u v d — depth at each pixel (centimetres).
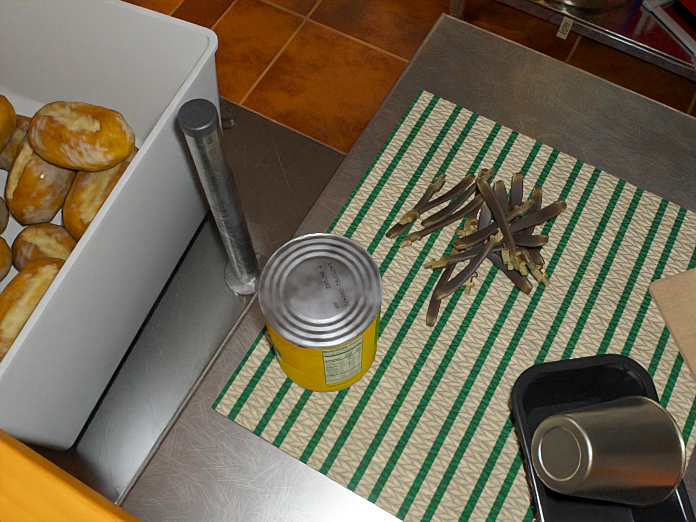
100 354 59.8
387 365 50.4
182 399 64.0
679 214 55.8
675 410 48.9
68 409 57.7
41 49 68.7
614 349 50.9
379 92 174.1
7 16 66.2
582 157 58.7
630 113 60.7
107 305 57.1
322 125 169.8
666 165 58.4
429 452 47.8
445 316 52.1
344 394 49.5
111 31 61.6
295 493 47.1
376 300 41.7
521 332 51.5
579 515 45.9
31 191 65.6
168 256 66.2
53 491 23.2
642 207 56.0
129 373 65.1
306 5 186.8
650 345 51.0
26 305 58.2
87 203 62.9
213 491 47.2
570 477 39.1
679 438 41.5
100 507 23.2
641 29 158.3
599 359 44.9
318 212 56.4
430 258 54.1
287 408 49.1
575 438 39.2
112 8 58.8
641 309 52.2
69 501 23.1
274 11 186.0
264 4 187.1
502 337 51.3
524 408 48.4
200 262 70.0
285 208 72.6
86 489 25.5
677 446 41.2
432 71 62.6
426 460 47.6
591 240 54.8
